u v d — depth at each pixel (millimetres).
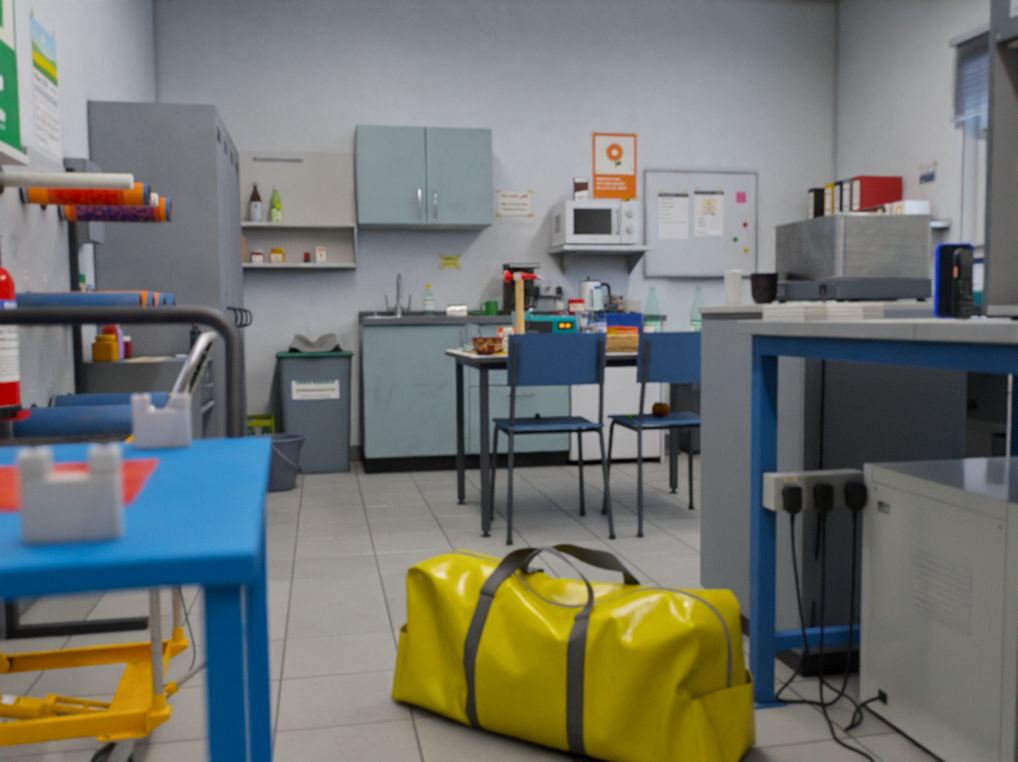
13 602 2617
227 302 4251
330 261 5730
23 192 2832
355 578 3207
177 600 2161
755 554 2118
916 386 2287
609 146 6038
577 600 2035
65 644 2585
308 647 2537
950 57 5188
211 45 5514
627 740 1805
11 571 512
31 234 2944
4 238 2690
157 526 607
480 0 5811
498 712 1939
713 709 1804
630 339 3896
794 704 2134
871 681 2067
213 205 3940
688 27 6093
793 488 2026
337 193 5710
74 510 564
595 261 6077
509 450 3690
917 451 2300
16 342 2331
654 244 6132
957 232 5167
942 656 1825
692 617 1769
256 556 554
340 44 5661
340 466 5416
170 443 978
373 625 2713
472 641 1982
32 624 2661
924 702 1884
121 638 2624
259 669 1049
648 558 3432
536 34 5896
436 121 5809
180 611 2168
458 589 2059
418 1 5736
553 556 3474
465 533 3859
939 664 1835
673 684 1753
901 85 5628
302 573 3277
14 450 974
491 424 5418
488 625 1979
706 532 2819
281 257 5536
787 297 2518
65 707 1918
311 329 5745
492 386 5404
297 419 5338
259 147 5609
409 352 5293
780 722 2041
